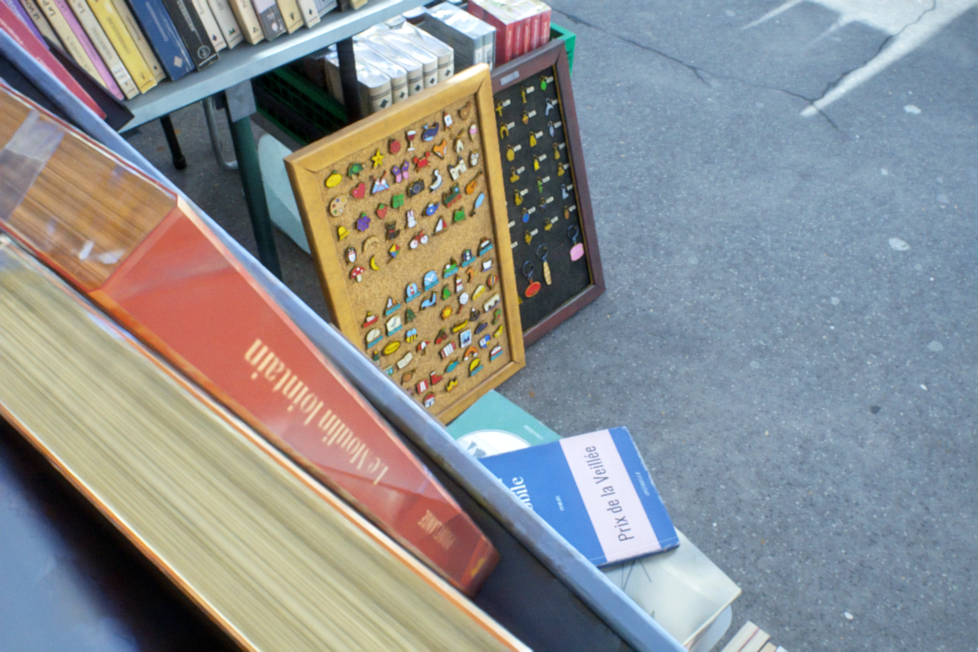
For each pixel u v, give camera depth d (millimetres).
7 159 106
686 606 651
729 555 1203
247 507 72
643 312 1515
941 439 1348
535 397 1382
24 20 705
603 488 708
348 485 156
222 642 89
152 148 1796
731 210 1711
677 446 1325
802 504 1262
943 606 1160
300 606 67
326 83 1218
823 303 1543
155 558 71
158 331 103
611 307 1522
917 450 1332
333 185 1010
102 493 75
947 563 1204
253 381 121
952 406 1392
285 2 874
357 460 155
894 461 1317
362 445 154
